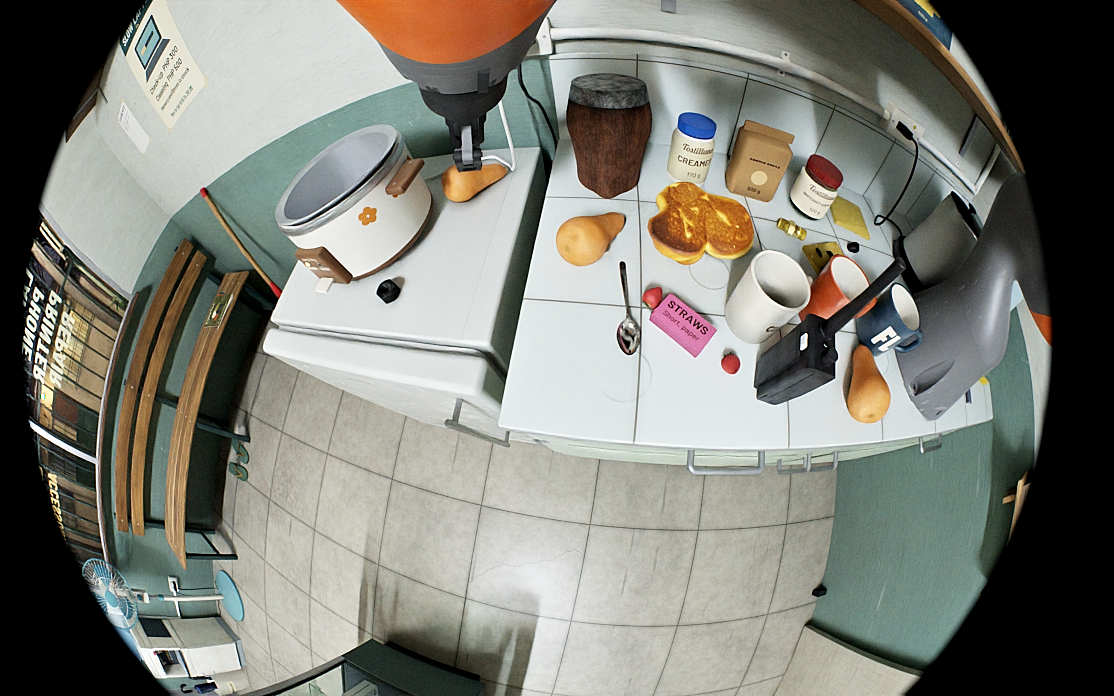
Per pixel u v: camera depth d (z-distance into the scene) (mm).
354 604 881
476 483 1082
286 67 366
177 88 248
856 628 302
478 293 428
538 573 910
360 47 369
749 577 756
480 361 391
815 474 858
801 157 426
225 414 1363
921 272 272
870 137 290
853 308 171
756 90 346
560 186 498
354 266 426
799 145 404
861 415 240
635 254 418
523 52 139
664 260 408
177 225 892
